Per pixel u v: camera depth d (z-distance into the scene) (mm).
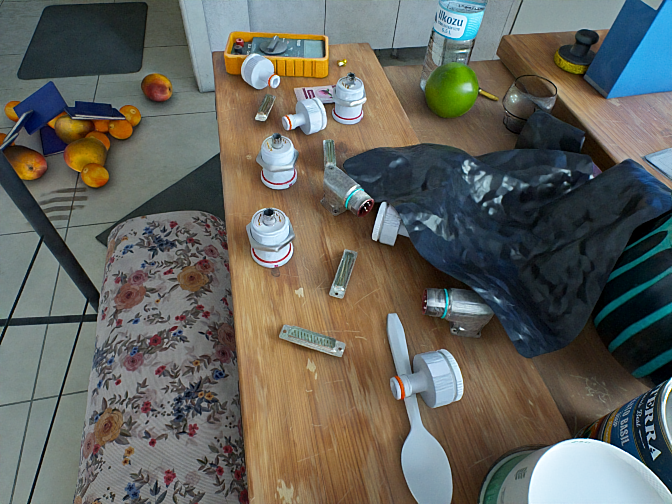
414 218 393
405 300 387
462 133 598
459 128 605
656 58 568
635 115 584
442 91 564
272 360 346
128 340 773
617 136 553
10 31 2263
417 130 597
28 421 1098
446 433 318
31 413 1110
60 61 2101
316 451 306
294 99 568
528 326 338
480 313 341
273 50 588
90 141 1586
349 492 292
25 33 2258
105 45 2212
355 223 440
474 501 292
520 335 321
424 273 406
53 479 1022
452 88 559
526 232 450
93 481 643
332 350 342
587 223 426
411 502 290
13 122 1813
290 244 408
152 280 852
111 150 1737
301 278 396
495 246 435
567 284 384
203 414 704
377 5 1990
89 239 1459
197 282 857
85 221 1506
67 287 1341
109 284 864
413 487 287
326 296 385
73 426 1095
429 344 362
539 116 533
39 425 1093
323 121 507
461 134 596
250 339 356
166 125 1851
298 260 408
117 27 2330
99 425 694
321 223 438
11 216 1503
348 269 393
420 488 290
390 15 2038
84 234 1471
